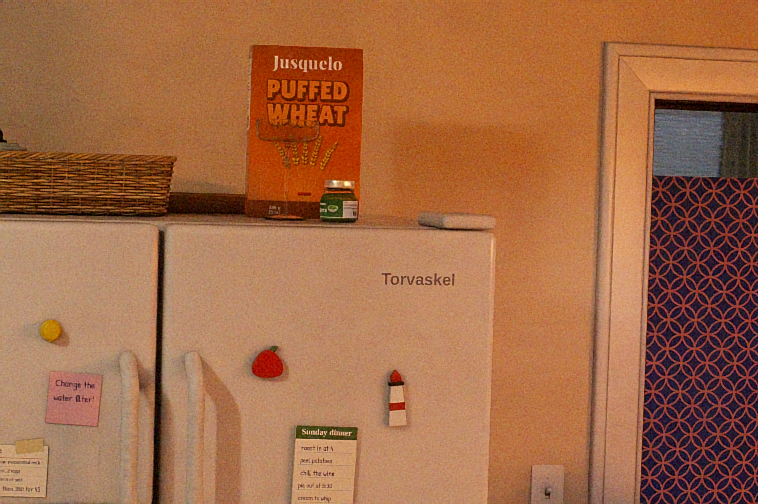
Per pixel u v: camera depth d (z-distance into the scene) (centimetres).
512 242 367.6
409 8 360.2
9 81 343.3
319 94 308.2
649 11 371.7
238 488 273.5
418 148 362.1
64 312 266.2
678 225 413.8
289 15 354.8
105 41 347.0
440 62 362.2
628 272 371.6
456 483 281.2
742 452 419.7
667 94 371.9
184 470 271.5
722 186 415.5
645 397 414.4
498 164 366.1
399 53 360.2
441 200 363.8
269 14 353.9
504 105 365.7
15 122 344.0
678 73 371.8
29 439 266.0
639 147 370.7
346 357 276.2
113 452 268.9
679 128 893.6
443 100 362.8
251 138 307.0
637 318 372.6
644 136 370.8
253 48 306.4
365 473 277.8
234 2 352.2
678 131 893.1
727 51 373.7
